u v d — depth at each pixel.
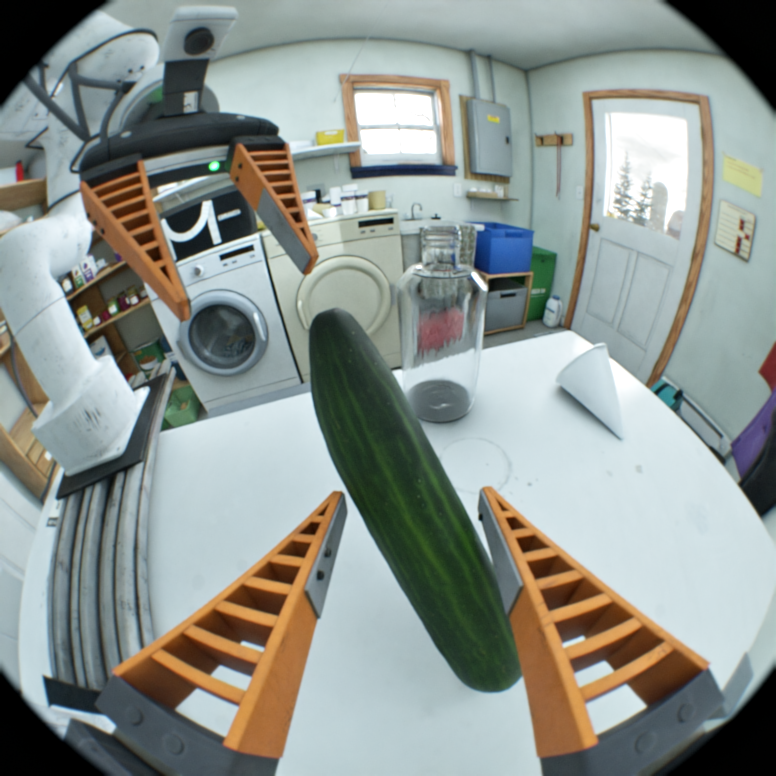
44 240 0.090
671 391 0.786
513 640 0.067
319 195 1.503
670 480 0.155
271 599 0.055
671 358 1.119
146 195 0.064
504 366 0.313
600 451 0.201
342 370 0.097
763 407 0.256
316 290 1.284
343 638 0.119
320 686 0.092
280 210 0.101
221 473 0.223
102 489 0.170
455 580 0.075
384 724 0.072
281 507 0.196
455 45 0.838
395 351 1.699
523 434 0.231
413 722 0.072
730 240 0.450
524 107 1.281
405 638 0.117
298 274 1.245
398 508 0.084
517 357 0.326
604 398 0.211
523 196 1.848
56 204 0.101
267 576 0.063
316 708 0.079
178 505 0.193
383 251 1.297
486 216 1.914
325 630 0.123
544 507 0.173
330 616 0.130
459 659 0.069
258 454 0.240
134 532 0.151
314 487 0.210
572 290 1.851
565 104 0.979
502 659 0.063
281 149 0.117
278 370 1.534
